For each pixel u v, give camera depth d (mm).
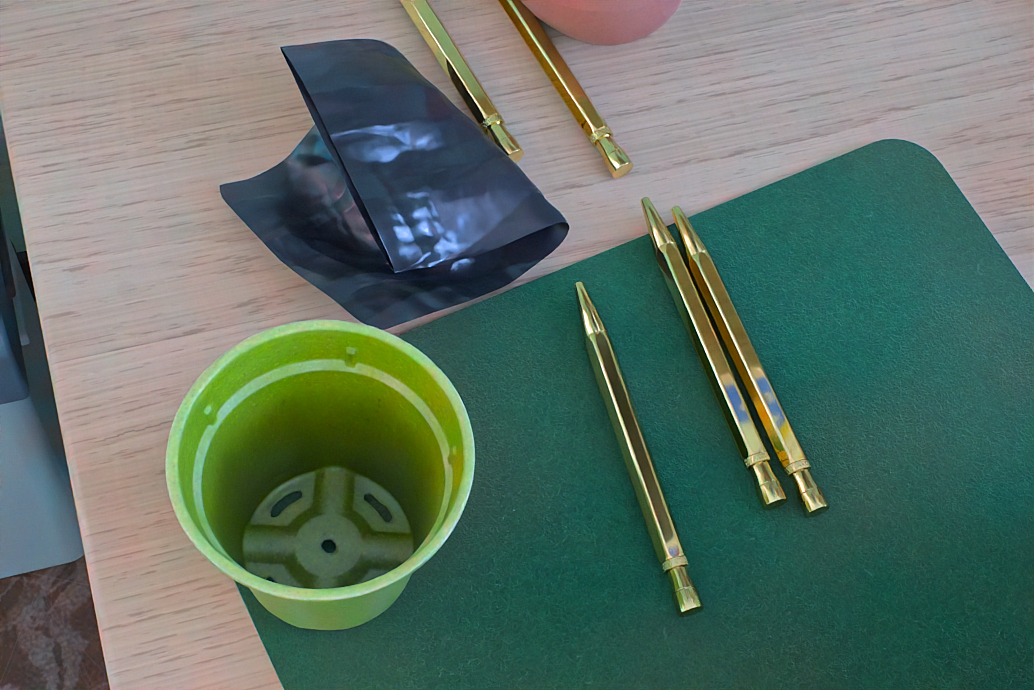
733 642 578
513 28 696
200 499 516
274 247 620
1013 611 592
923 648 583
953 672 580
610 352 615
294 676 561
